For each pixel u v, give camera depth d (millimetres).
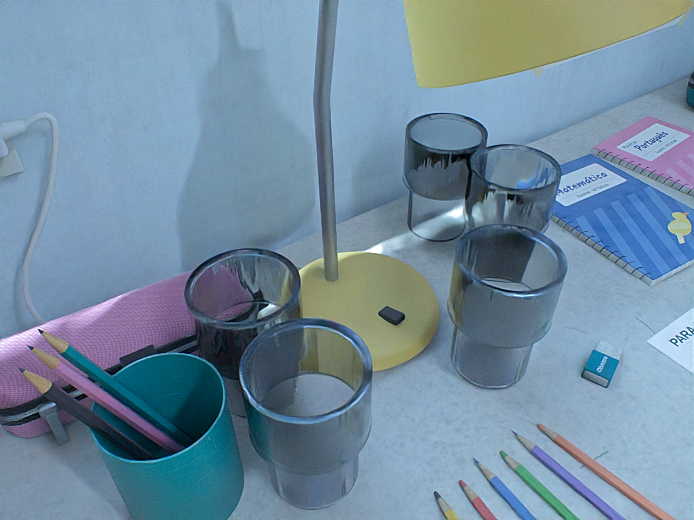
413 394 480
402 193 729
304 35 533
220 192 570
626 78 891
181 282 494
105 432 344
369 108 624
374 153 663
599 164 735
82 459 437
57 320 460
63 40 421
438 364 503
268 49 519
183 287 489
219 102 519
